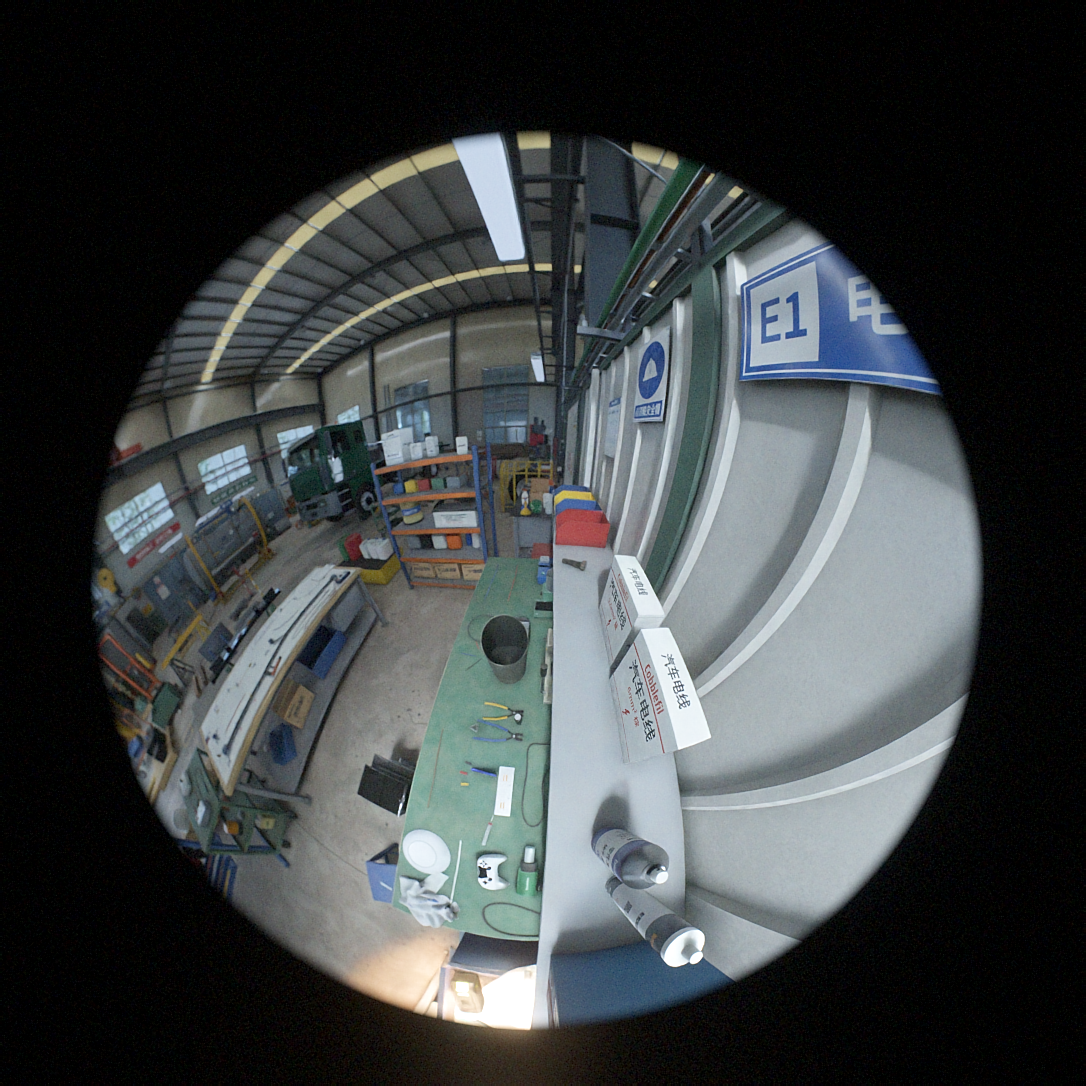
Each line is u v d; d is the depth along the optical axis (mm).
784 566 152
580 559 844
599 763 301
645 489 590
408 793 616
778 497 150
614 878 103
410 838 321
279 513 5397
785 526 145
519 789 588
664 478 464
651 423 486
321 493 3549
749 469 193
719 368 167
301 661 1263
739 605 236
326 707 1132
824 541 84
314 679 1281
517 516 2663
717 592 293
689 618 372
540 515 2677
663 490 480
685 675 248
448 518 2091
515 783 608
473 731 779
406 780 706
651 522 552
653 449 505
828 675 66
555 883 110
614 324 430
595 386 962
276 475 7758
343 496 4163
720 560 287
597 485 1240
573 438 2365
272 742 545
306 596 1333
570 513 981
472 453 1634
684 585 400
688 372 253
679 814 183
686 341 207
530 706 895
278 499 5137
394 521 4388
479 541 2474
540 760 693
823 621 87
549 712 872
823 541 85
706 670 278
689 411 283
